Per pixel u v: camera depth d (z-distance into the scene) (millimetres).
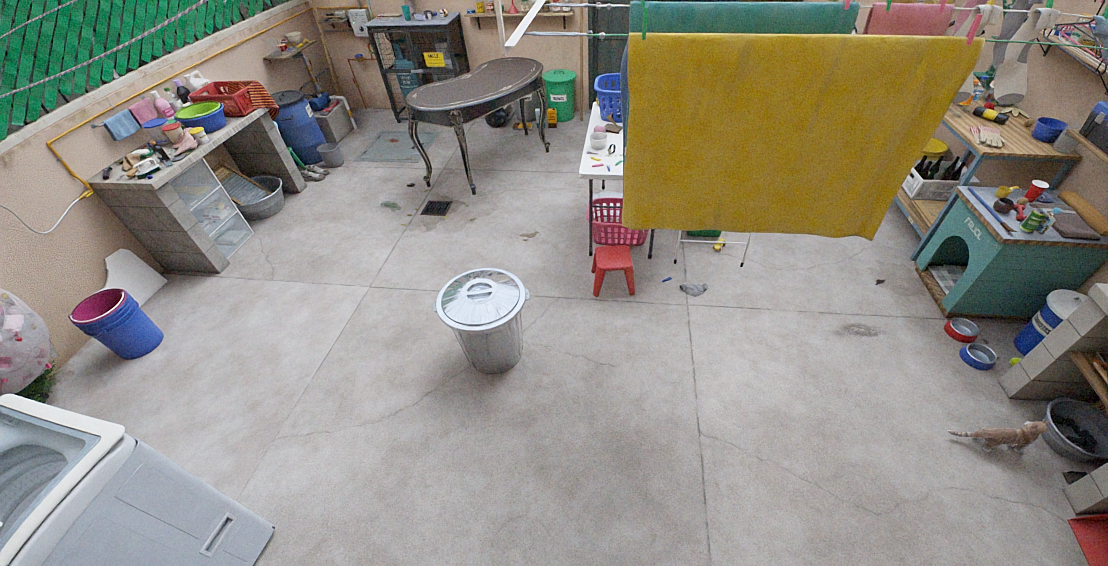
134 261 3074
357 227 3655
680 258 3222
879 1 4076
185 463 2233
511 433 2292
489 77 3809
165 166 2864
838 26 1371
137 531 1381
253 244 3543
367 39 4877
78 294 2789
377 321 2892
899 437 2190
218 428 2372
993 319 2698
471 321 2184
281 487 2132
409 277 3188
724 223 1562
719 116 1298
